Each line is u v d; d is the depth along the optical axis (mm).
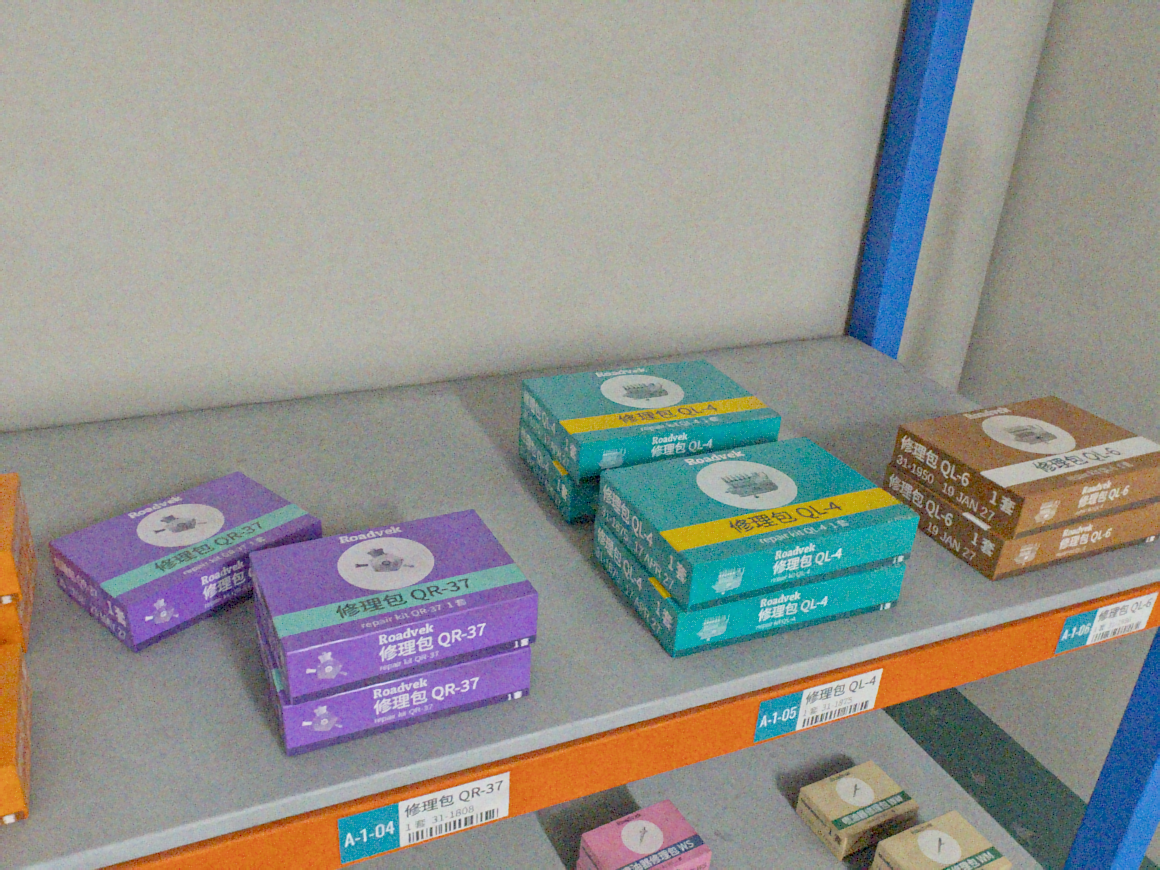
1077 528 649
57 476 698
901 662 584
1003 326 1101
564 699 517
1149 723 783
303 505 680
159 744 474
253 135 746
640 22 828
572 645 557
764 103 908
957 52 908
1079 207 993
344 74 753
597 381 738
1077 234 999
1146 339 946
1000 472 637
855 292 1049
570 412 686
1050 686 1110
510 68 801
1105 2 937
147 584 535
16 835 423
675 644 546
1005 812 1200
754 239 969
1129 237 947
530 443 732
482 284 874
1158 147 909
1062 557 656
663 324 969
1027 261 1060
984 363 1134
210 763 465
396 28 754
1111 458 664
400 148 794
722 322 997
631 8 820
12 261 718
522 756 496
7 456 720
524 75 808
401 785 472
